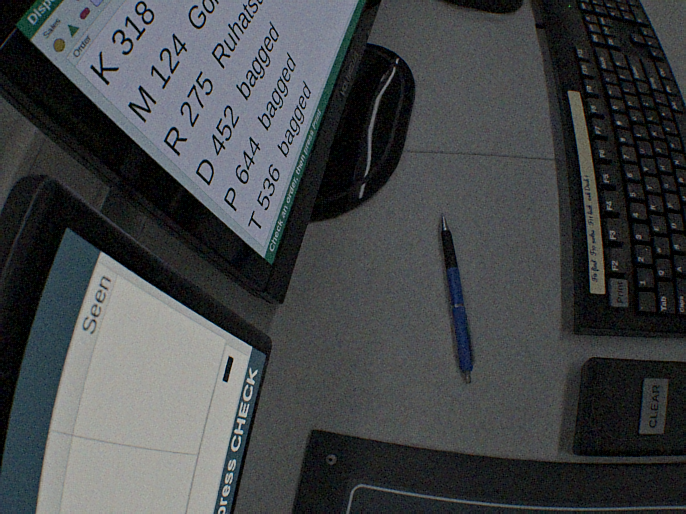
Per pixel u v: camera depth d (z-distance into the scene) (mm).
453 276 359
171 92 216
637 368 275
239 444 207
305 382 365
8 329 93
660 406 256
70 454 110
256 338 220
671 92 360
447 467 300
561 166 383
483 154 409
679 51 399
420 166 419
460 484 293
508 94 429
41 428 101
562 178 378
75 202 113
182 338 163
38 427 100
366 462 316
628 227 323
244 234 286
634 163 339
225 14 242
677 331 284
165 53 207
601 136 354
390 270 386
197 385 173
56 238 106
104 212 423
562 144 391
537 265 354
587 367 290
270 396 367
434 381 340
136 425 139
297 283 403
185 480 166
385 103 443
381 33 509
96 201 355
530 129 406
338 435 330
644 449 250
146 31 193
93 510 116
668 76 368
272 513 327
